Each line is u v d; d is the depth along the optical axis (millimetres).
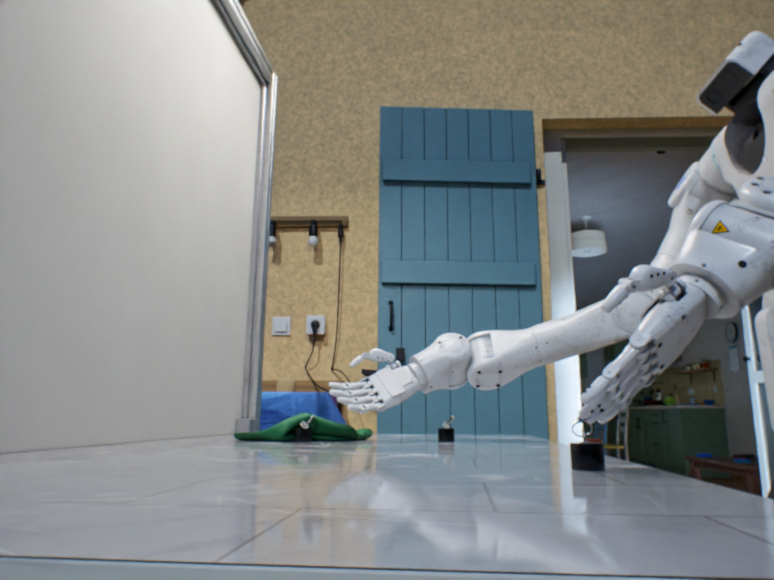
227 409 1497
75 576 213
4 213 756
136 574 211
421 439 1243
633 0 2944
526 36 2928
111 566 212
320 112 2889
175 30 1242
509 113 2786
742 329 7346
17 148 780
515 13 2957
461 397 2500
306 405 2095
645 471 557
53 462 619
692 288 612
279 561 211
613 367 580
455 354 1167
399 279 2573
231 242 1543
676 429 7915
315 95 2909
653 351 596
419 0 2996
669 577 195
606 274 7482
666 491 411
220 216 1472
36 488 408
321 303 2690
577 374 2718
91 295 937
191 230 1305
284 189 2813
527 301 2600
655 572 199
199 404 1332
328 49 2960
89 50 941
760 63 871
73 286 893
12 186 770
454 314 2574
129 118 1057
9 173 765
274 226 2700
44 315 828
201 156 1364
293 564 207
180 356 1242
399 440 1191
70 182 889
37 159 818
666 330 589
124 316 1031
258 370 1619
